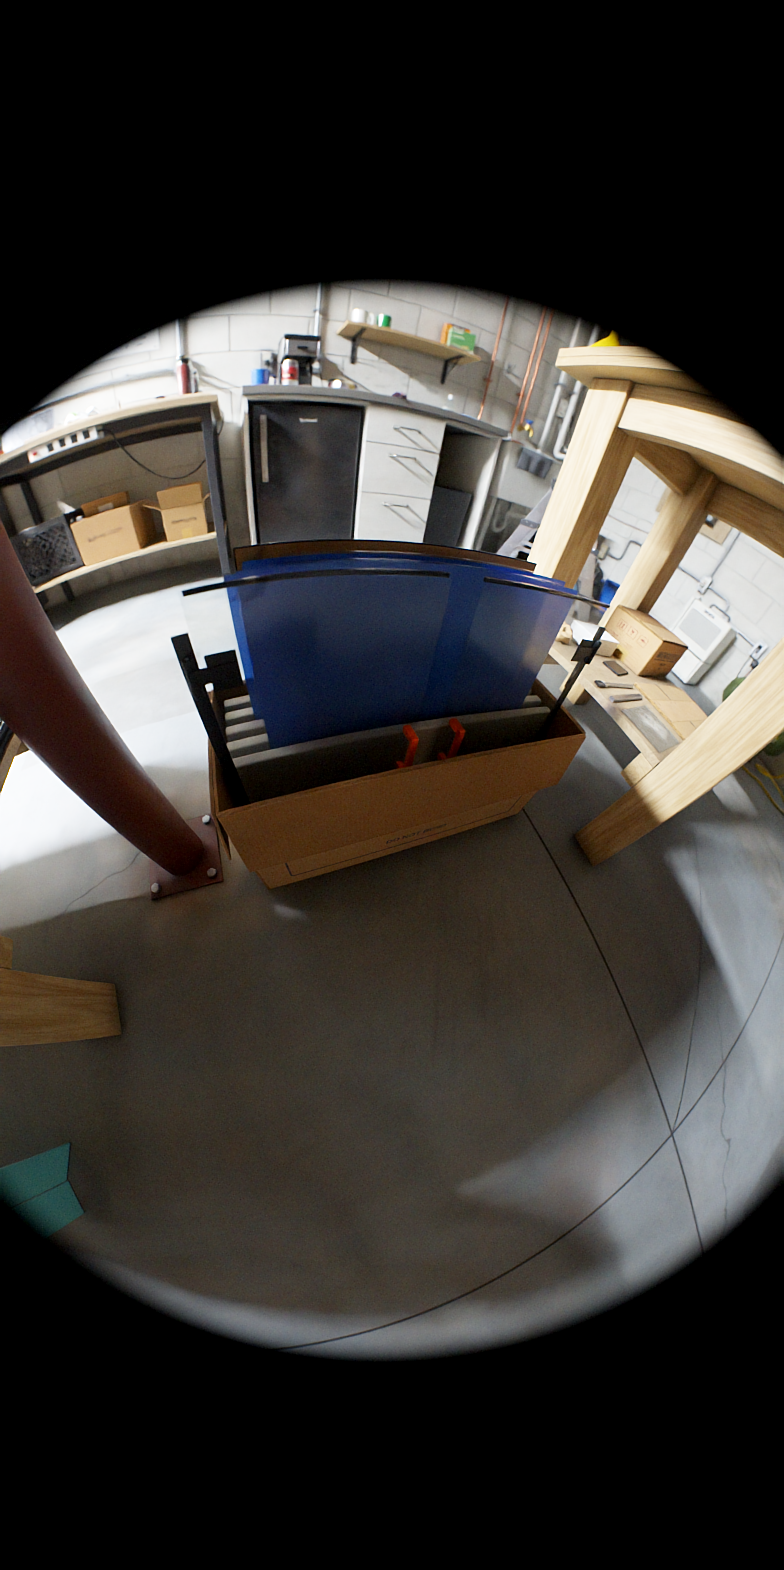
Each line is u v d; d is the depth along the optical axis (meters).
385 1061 0.399
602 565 1.804
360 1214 0.261
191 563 1.405
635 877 0.619
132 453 0.717
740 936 0.559
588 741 0.851
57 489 0.643
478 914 0.538
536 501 1.237
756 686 0.232
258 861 0.369
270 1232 0.225
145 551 0.914
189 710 0.715
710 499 0.298
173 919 0.462
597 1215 0.240
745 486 0.201
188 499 0.837
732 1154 0.248
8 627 0.115
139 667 0.802
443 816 0.455
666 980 0.491
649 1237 0.186
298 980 0.447
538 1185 0.289
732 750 0.291
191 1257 0.168
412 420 0.766
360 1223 0.252
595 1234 0.217
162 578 1.264
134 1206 0.196
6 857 0.438
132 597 1.123
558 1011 0.456
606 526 1.585
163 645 0.875
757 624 0.955
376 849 0.531
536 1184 0.290
